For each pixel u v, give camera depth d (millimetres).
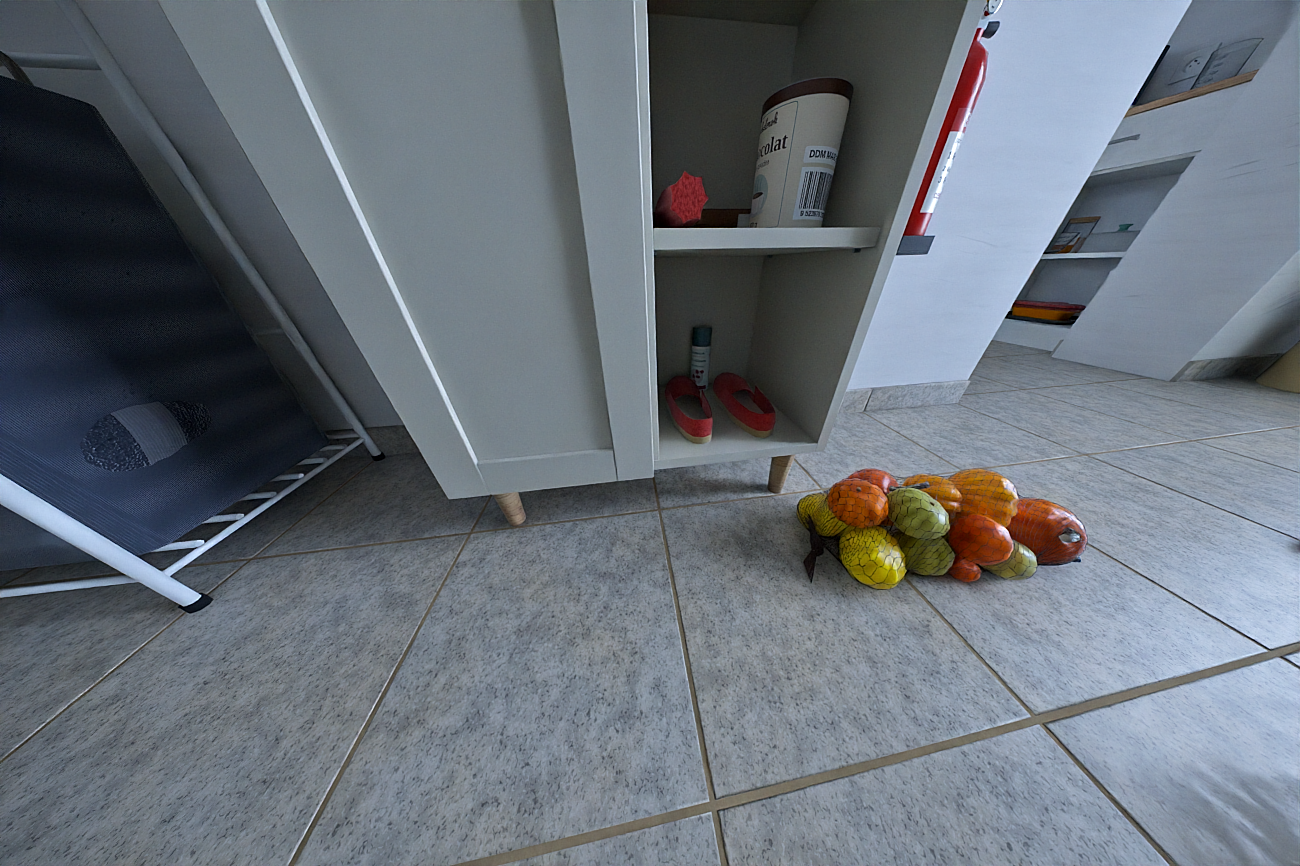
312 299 506
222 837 216
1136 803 223
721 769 244
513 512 464
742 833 216
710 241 288
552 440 355
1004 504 374
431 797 233
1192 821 214
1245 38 1013
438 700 286
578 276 266
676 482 573
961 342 764
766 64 418
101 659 318
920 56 254
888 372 779
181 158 399
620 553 433
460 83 195
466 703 284
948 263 645
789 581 390
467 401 312
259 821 222
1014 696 282
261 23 167
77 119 322
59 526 280
